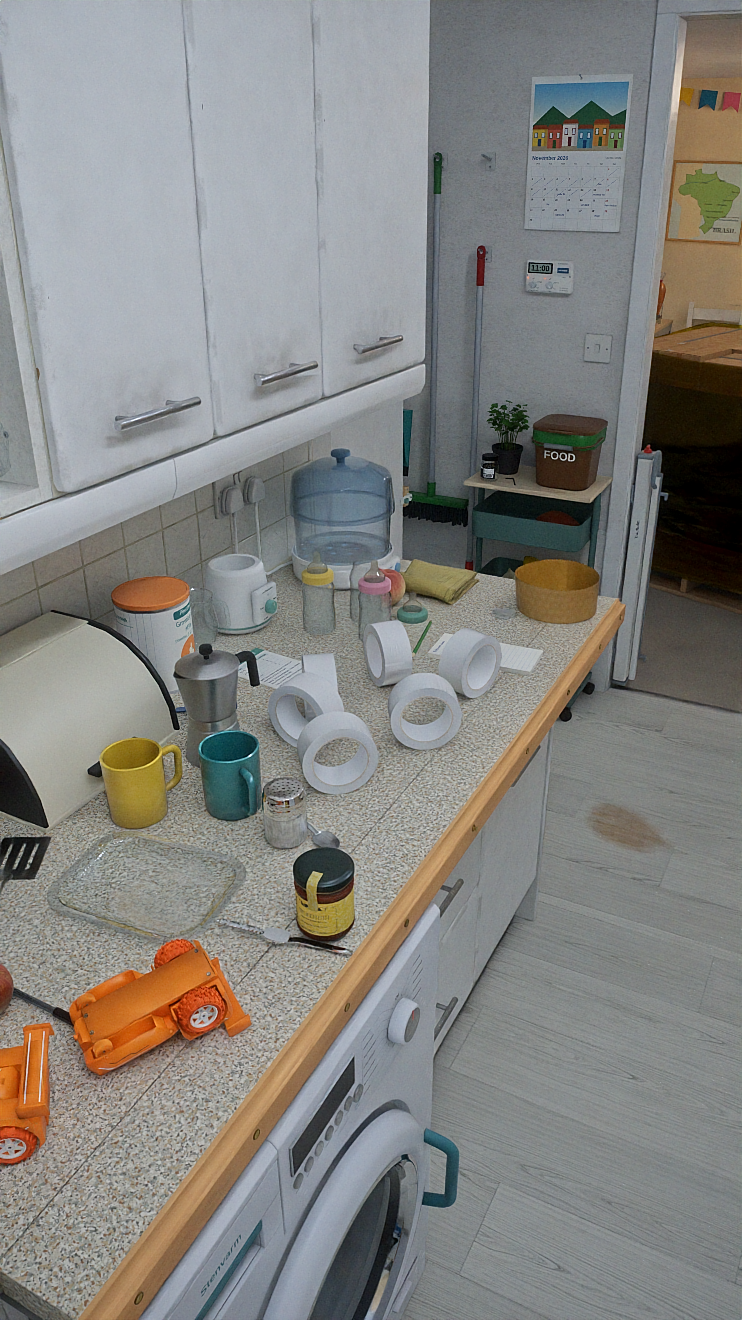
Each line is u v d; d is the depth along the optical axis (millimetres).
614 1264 1625
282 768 1401
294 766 1406
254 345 1367
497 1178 1775
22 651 1377
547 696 1589
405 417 2822
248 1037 962
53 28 942
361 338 1638
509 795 1941
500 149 2869
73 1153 843
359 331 1627
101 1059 893
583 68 2674
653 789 2914
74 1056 939
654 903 2457
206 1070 925
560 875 2559
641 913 2424
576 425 2904
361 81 1468
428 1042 1316
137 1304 749
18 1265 751
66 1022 970
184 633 1582
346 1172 1073
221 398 1324
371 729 1499
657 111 2622
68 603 1563
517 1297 1577
